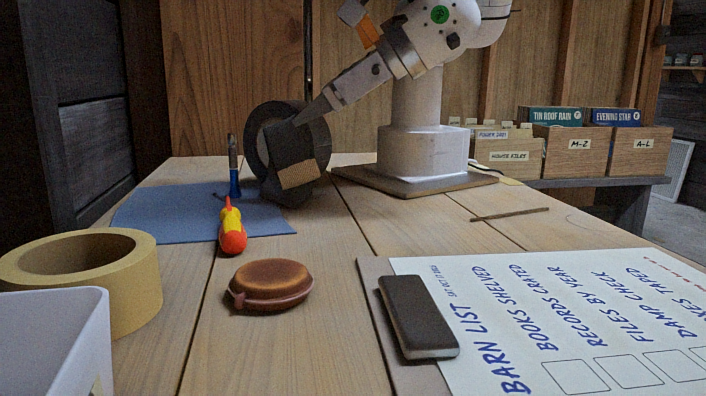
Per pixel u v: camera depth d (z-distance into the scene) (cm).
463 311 31.6
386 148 69.8
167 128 101.4
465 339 28.2
